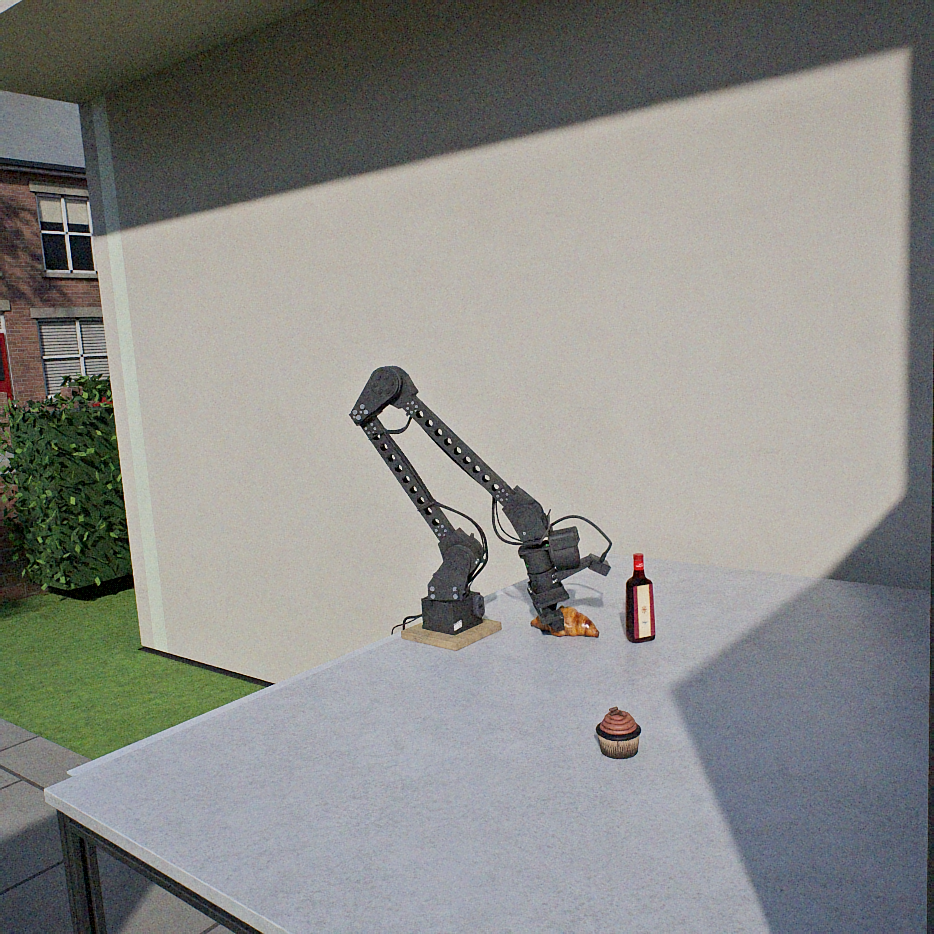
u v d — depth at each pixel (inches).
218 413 141.69
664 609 76.57
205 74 131.47
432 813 45.55
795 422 85.76
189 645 156.77
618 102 92.09
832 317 82.24
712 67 85.62
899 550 81.65
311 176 121.09
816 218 81.82
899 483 80.80
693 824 43.03
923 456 79.24
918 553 80.69
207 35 124.59
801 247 83.02
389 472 120.29
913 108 75.70
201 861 42.51
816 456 85.01
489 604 81.24
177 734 57.17
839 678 59.47
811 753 49.37
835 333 82.29
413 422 116.26
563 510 103.81
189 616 155.41
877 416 81.11
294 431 131.04
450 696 60.56
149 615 163.50
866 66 77.43
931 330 77.36
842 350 82.13
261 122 125.59
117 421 160.42
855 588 79.13
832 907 36.30
